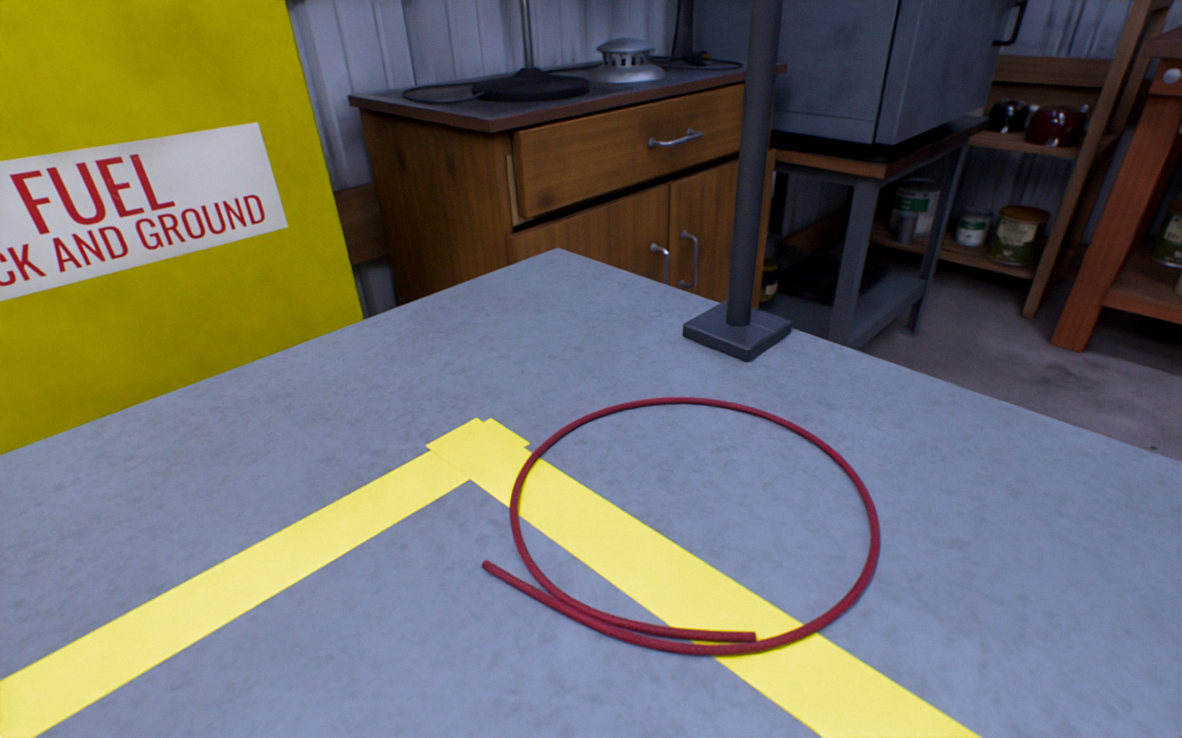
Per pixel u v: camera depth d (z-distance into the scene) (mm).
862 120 1423
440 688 252
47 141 531
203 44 584
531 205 992
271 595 292
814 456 367
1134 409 1758
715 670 255
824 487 344
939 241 1983
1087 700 240
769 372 445
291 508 342
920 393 418
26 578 305
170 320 644
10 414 578
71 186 552
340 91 1162
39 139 527
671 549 310
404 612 283
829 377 438
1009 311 2282
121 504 348
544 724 238
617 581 294
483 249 1054
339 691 252
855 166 1436
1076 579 288
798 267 2164
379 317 536
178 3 561
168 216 611
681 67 1315
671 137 1173
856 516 325
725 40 1573
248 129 634
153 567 309
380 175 1198
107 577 304
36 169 532
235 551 316
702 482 351
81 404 615
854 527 319
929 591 284
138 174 583
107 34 535
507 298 561
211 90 601
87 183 559
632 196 1159
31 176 532
